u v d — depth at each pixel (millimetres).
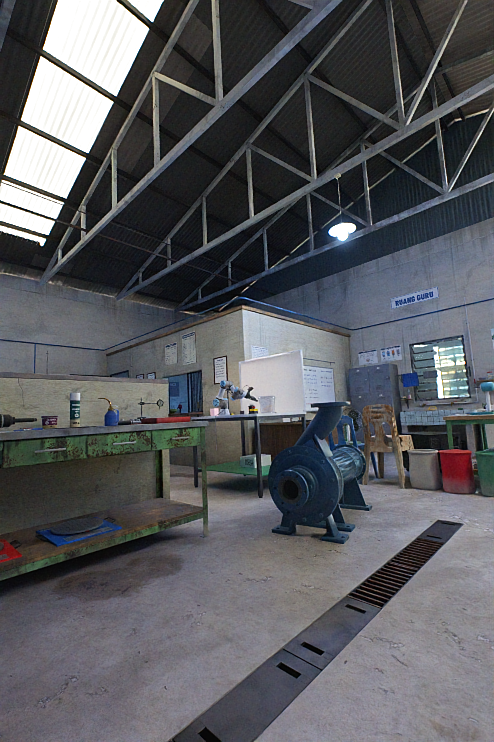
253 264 9763
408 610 1504
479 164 6595
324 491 2371
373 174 7728
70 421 2396
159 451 3094
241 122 5907
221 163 6534
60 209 6634
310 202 8058
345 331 8277
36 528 2297
